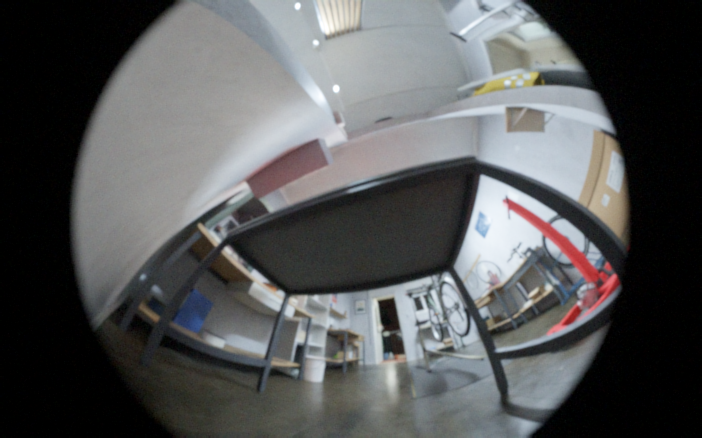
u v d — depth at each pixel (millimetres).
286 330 1284
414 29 596
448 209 449
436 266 685
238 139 153
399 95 1339
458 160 334
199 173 151
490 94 347
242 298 837
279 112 148
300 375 722
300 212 429
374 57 1008
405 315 3055
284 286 873
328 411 253
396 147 1818
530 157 651
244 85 60
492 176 245
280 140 297
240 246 617
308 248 595
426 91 1239
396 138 1735
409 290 3638
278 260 671
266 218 491
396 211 464
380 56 991
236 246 590
